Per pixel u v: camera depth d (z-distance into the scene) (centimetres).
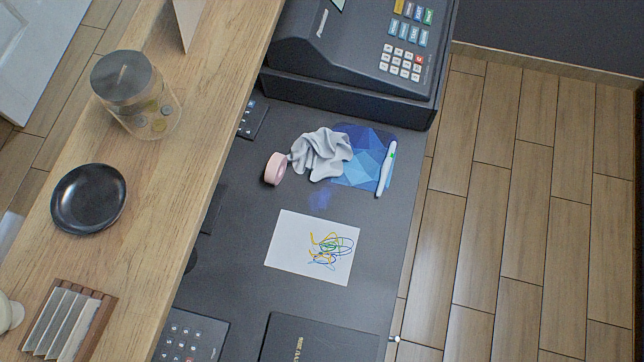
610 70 185.4
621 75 185.3
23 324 62.2
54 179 70.3
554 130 184.9
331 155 95.3
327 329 82.2
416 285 161.7
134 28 81.3
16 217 172.0
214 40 80.2
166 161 71.4
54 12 189.6
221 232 91.6
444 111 188.5
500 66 196.8
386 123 100.8
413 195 94.4
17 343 61.3
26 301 63.4
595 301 159.3
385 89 89.6
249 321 85.0
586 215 171.2
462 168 178.7
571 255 165.5
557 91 192.0
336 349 80.9
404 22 93.1
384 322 84.8
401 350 153.5
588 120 186.6
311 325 82.4
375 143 98.8
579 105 189.3
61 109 189.9
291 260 89.3
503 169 178.5
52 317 56.6
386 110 94.9
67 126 186.8
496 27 179.4
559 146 182.2
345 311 85.6
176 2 67.2
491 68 196.5
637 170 178.1
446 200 173.7
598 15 161.4
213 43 80.0
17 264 65.4
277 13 83.1
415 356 152.8
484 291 160.8
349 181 95.5
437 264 164.5
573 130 184.9
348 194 94.5
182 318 82.3
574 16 164.5
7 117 178.1
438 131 185.0
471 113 188.1
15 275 64.8
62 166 71.2
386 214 92.8
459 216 171.3
